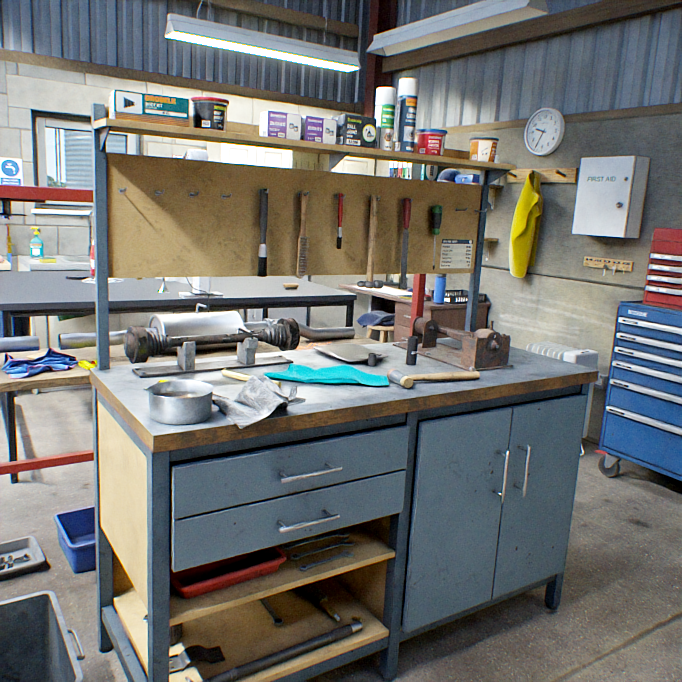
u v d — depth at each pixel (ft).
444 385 6.120
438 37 14.383
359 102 20.013
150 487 4.626
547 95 14.906
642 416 10.857
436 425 5.917
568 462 7.138
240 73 18.383
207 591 5.242
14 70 14.780
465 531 6.430
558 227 14.091
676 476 10.470
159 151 16.880
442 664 6.650
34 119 15.462
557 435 6.933
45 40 15.568
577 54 14.172
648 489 11.299
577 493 10.974
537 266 14.638
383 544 6.172
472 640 7.049
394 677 6.428
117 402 5.215
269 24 18.483
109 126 5.294
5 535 8.660
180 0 17.052
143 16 16.708
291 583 5.472
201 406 4.711
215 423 4.740
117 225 5.855
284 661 5.728
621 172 12.213
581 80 14.130
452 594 6.513
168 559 4.780
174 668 5.556
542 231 14.458
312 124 6.372
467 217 8.122
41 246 15.193
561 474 7.112
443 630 7.191
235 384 5.773
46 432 12.420
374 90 19.625
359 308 19.036
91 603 7.326
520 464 6.690
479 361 6.760
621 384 11.070
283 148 6.510
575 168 13.550
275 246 6.755
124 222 5.883
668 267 10.697
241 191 6.432
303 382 5.958
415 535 6.054
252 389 5.093
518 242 14.171
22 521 9.049
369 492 5.636
